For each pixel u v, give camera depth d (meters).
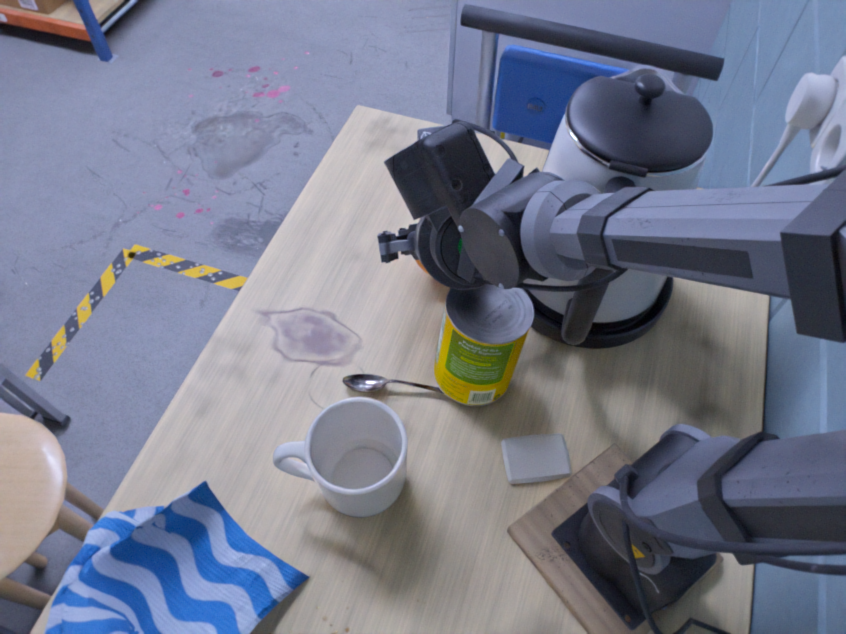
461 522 0.543
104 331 1.696
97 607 0.447
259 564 0.507
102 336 1.688
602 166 0.492
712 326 0.658
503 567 0.523
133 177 2.017
